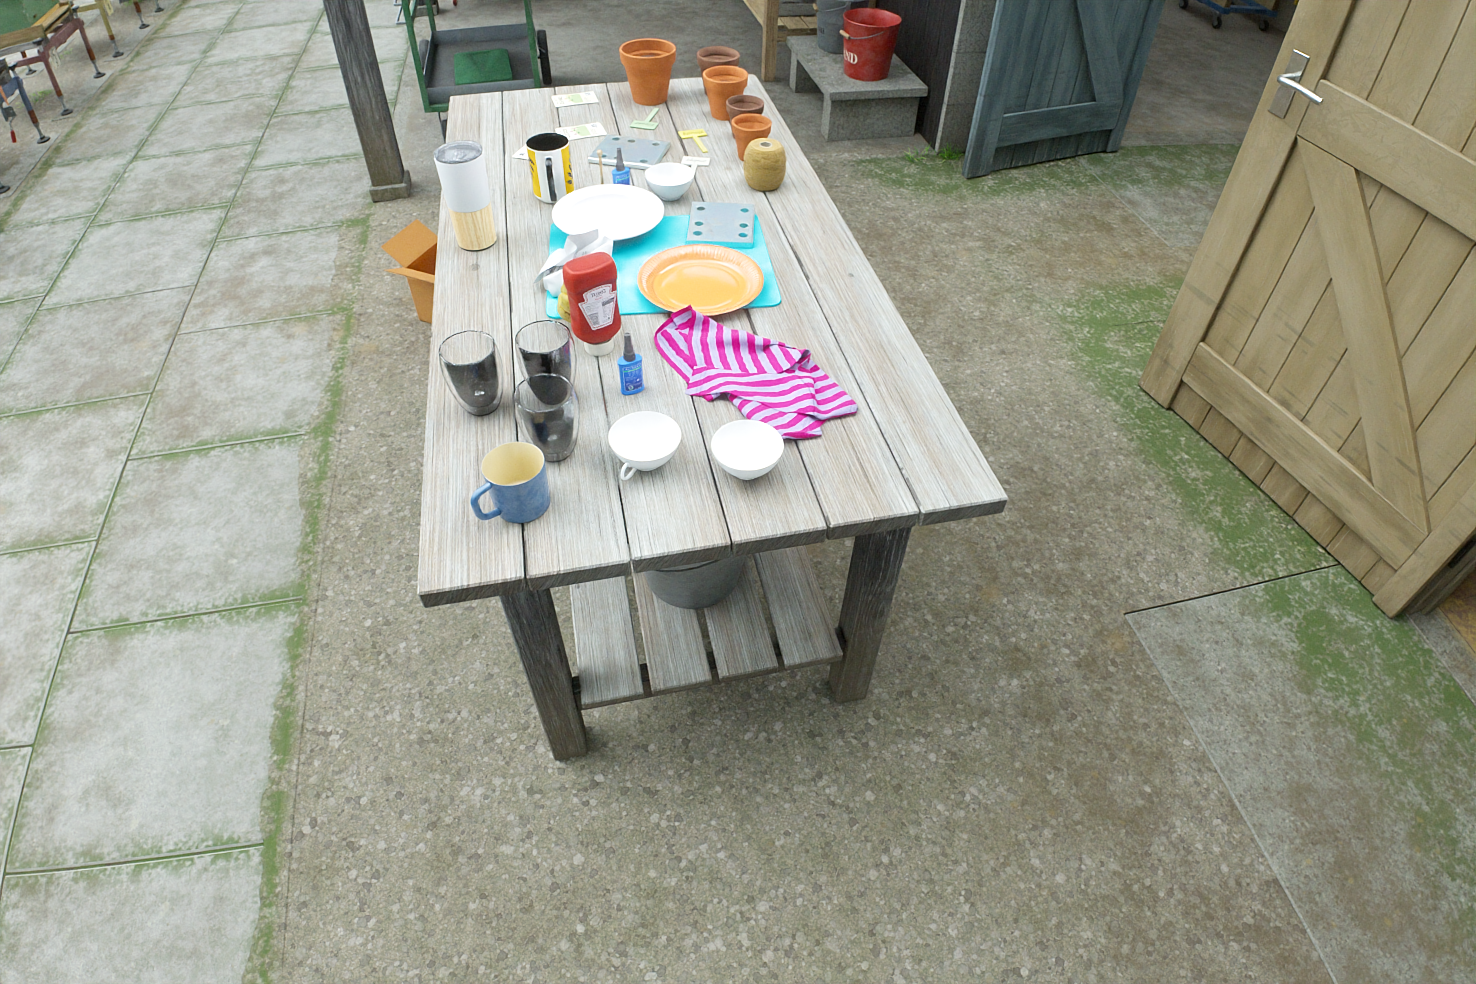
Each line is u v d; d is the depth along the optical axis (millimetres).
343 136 3649
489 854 1558
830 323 1465
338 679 1799
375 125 3029
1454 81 1512
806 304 1499
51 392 2412
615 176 1691
